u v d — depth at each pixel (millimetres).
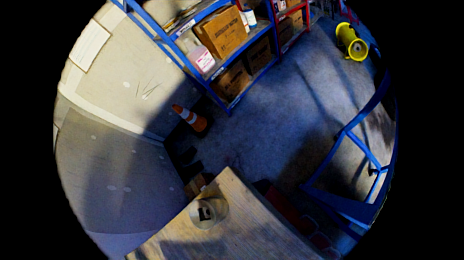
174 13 686
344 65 914
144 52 757
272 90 1204
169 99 1192
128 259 187
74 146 359
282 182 881
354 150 684
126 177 640
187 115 1152
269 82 1252
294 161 898
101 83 632
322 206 542
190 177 1240
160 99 1122
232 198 166
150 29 665
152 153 1117
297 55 1222
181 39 887
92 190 341
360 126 703
